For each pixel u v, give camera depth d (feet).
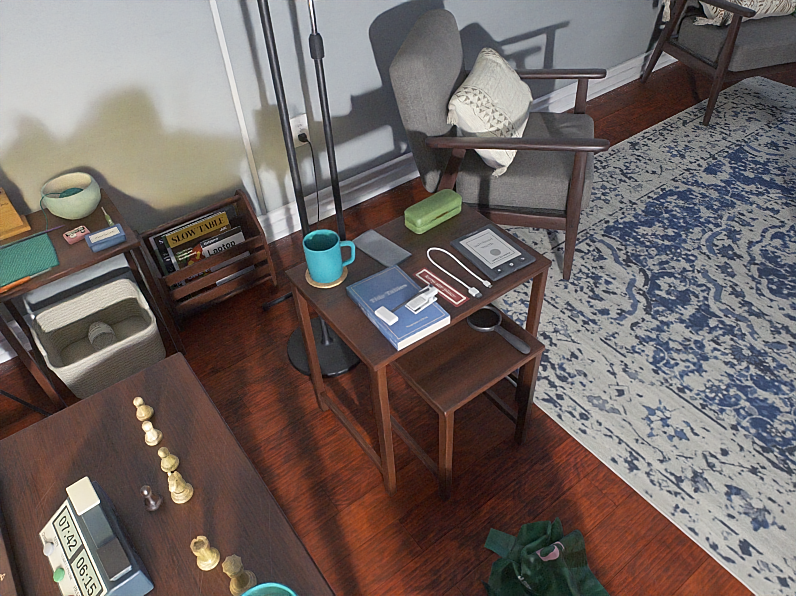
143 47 5.762
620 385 5.892
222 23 6.089
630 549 4.740
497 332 4.692
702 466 5.214
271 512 2.489
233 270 6.699
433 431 5.625
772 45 8.808
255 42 6.405
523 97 6.840
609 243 7.521
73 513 2.346
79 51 5.455
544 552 4.402
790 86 10.471
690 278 6.980
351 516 5.045
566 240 6.659
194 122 6.477
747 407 5.639
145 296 7.002
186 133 6.490
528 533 4.645
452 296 4.342
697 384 5.860
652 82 10.877
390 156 8.496
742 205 7.980
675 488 5.078
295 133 7.249
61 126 5.703
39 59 5.301
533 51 9.108
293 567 2.319
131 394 2.981
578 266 7.227
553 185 6.353
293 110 7.138
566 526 4.899
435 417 5.740
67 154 5.872
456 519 4.984
